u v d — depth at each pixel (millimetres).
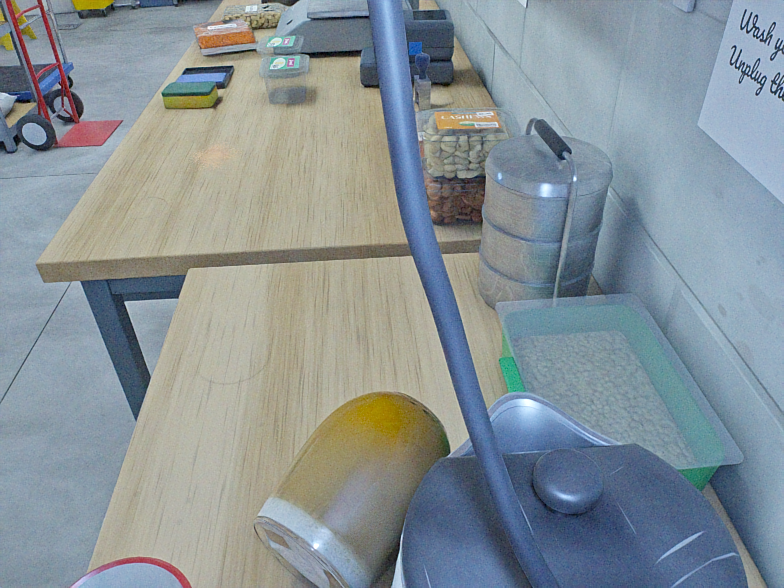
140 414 561
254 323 662
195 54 1500
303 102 1206
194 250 782
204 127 1115
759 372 431
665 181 551
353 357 616
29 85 3534
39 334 2066
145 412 563
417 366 604
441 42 1209
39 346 2016
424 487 235
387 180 927
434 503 227
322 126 1104
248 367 608
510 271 626
